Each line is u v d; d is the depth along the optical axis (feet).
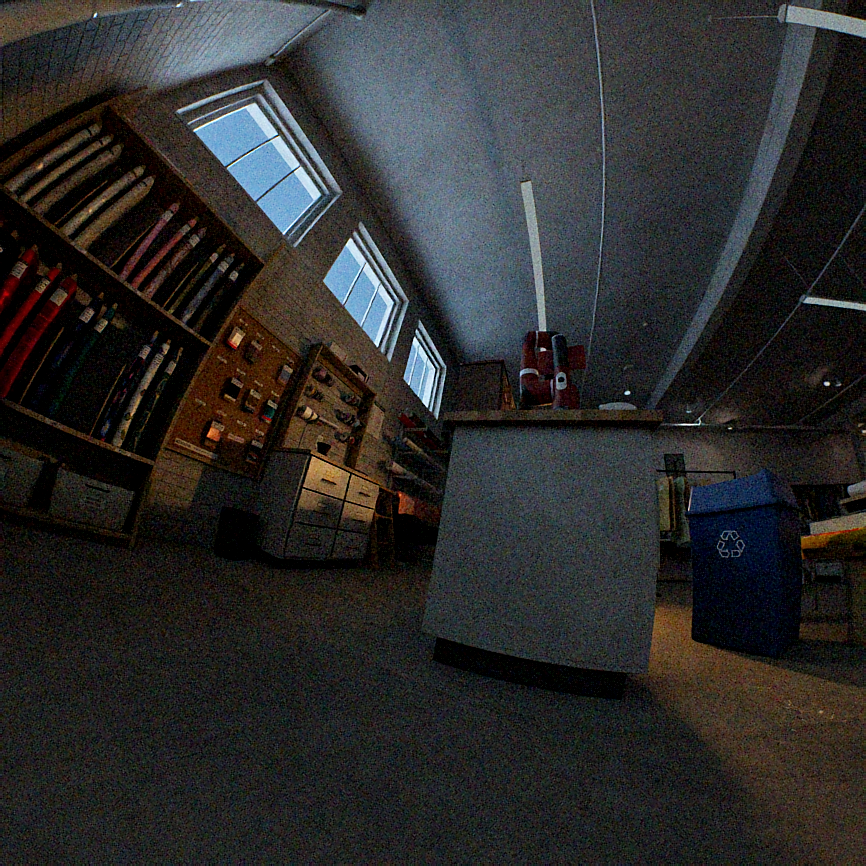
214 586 2.863
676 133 4.302
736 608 2.387
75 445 2.501
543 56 3.705
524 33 3.230
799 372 9.948
